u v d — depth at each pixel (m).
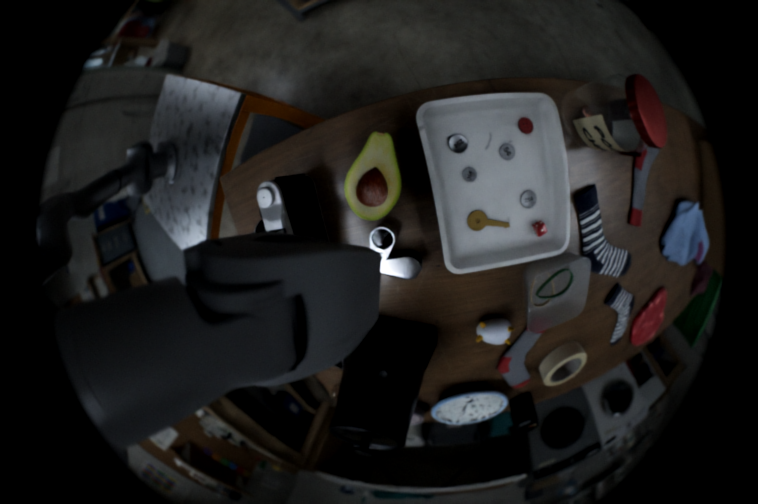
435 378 0.377
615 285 0.236
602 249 0.219
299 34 0.781
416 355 0.292
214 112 0.277
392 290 0.319
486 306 0.300
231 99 0.265
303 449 1.268
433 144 0.233
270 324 0.088
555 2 0.360
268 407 1.652
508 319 0.301
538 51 0.600
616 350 0.279
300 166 0.279
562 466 0.493
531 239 0.250
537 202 0.233
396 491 0.902
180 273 1.704
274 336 0.090
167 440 0.427
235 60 0.869
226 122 0.281
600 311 0.261
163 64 0.664
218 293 0.072
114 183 0.143
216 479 0.480
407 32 0.719
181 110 0.285
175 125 0.301
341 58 0.822
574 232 0.235
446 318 0.320
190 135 0.302
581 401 0.975
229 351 0.066
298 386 1.880
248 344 0.075
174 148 0.315
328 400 1.870
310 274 0.104
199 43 0.803
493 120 0.212
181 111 0.286
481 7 0.565
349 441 0.207
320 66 0.851
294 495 1.043
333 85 0.883
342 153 0.264
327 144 0.263
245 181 0.304
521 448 1.048
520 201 0.238
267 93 0.939
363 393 0.221
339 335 0.124
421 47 0.743
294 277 0.099
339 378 0.433
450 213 0.261
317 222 0.279
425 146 0.218
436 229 0.276
